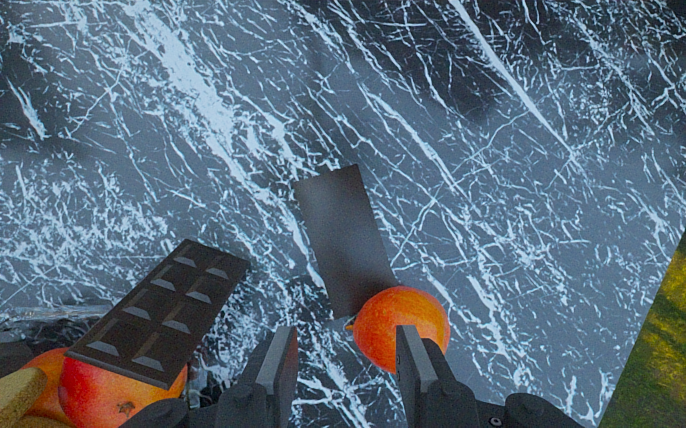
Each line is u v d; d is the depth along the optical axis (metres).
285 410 0.108
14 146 0.312
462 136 0.351
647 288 0.355
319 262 0.319
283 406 0.105
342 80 0.345
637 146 0.368
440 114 0.351
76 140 0.317
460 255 0.340
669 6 0.385
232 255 0.316
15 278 0.302
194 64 0.333
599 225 0.356
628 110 0.371
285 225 0.327
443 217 0.342
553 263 0.348
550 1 0.375
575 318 0.345
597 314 0.347
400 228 0.337
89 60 0.324
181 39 0.334
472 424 0.080
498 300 0.339
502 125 0.356
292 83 0.340
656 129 0.372
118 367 0.204
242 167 0.328
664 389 1.246
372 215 0.328
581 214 0.355
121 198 0.316
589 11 0.378
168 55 0.332
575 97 0.367
